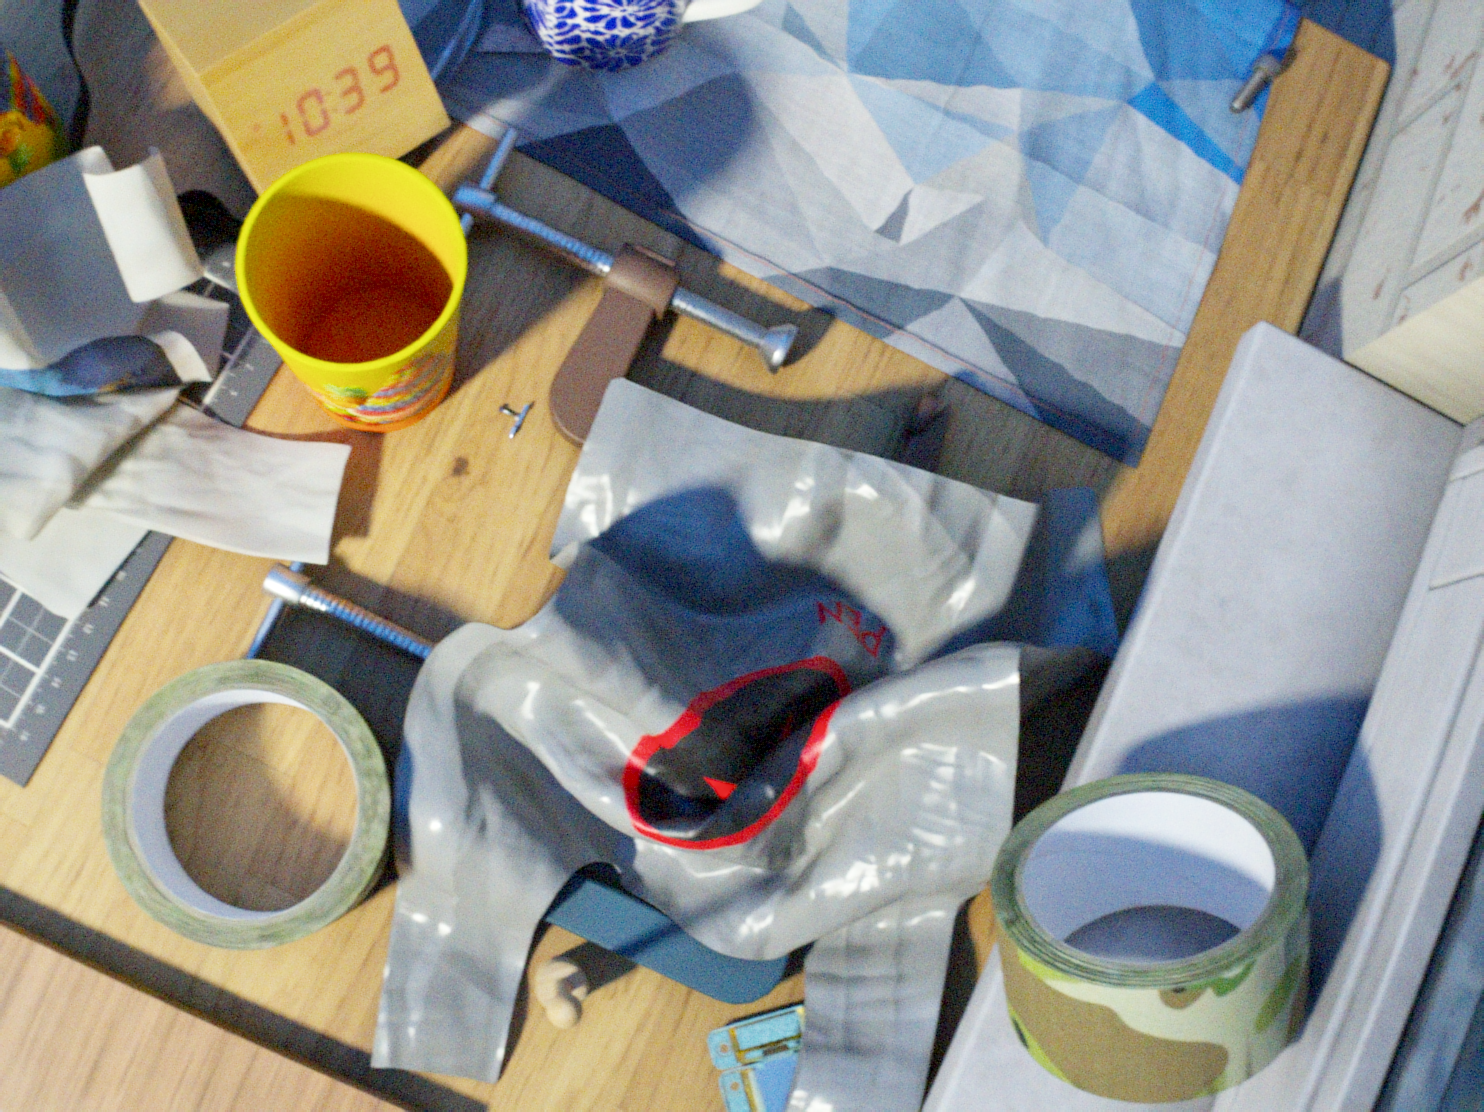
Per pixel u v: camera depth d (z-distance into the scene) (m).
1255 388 0.675
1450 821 0.540
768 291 0.726
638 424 0.690
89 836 0.657
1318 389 0.679
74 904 0.652
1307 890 0.536
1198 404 0.739
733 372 0.718
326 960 0.660
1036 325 0.736
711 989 0.658
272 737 0.672
